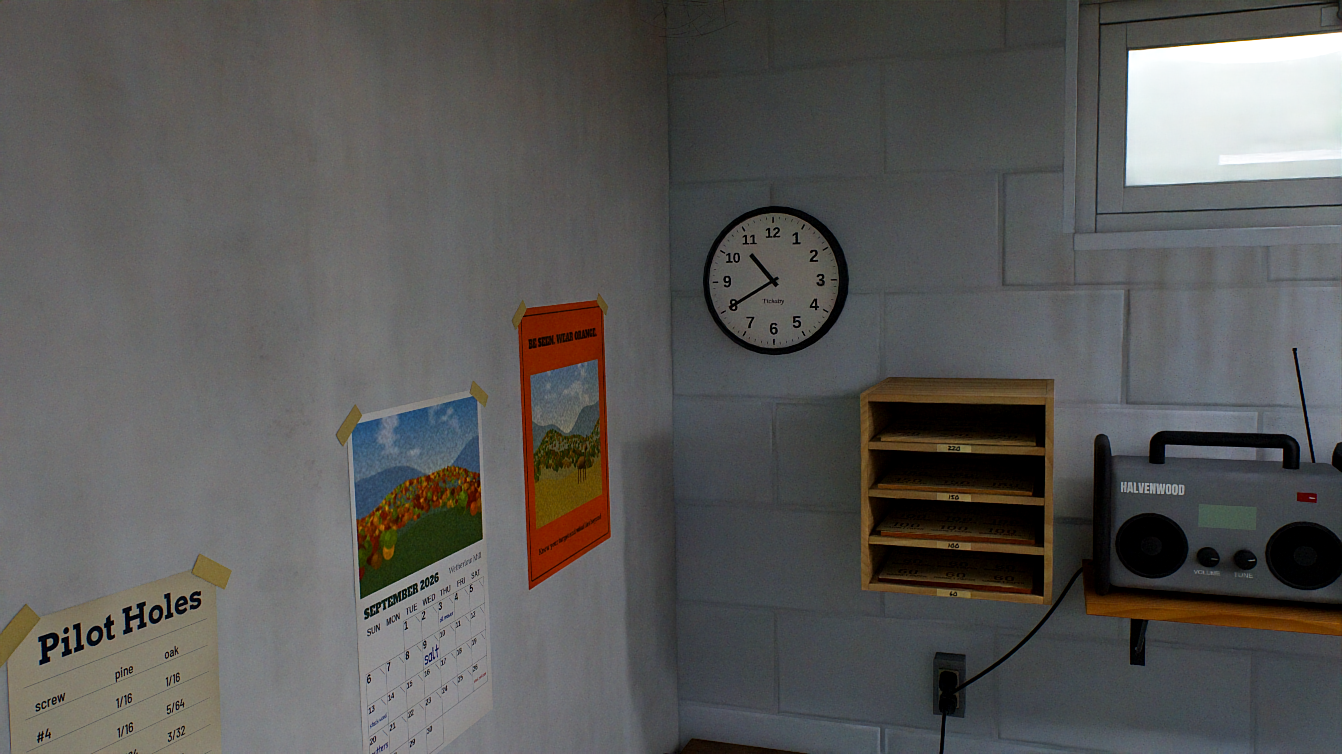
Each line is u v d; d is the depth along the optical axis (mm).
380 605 1193
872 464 1721
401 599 1231
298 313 1059
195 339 934
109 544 852
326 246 1099
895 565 1764
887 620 1996
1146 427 1818
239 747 991
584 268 1699
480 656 1403
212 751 959
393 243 1209
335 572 1119
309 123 1072
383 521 1196
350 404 1139
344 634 1135
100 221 841
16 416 776
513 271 1477
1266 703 1794
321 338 1093
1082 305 1835
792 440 2024
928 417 1908
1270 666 1787
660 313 2030
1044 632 1905
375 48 1174
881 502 1816
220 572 964
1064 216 1833
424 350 1271
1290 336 1737
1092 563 1832
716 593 2100
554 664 1614
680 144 2047
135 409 874
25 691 785
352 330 1141
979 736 1958
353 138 1139
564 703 1649
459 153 1340
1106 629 1867
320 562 1096
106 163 845
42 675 798
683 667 2137
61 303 809
